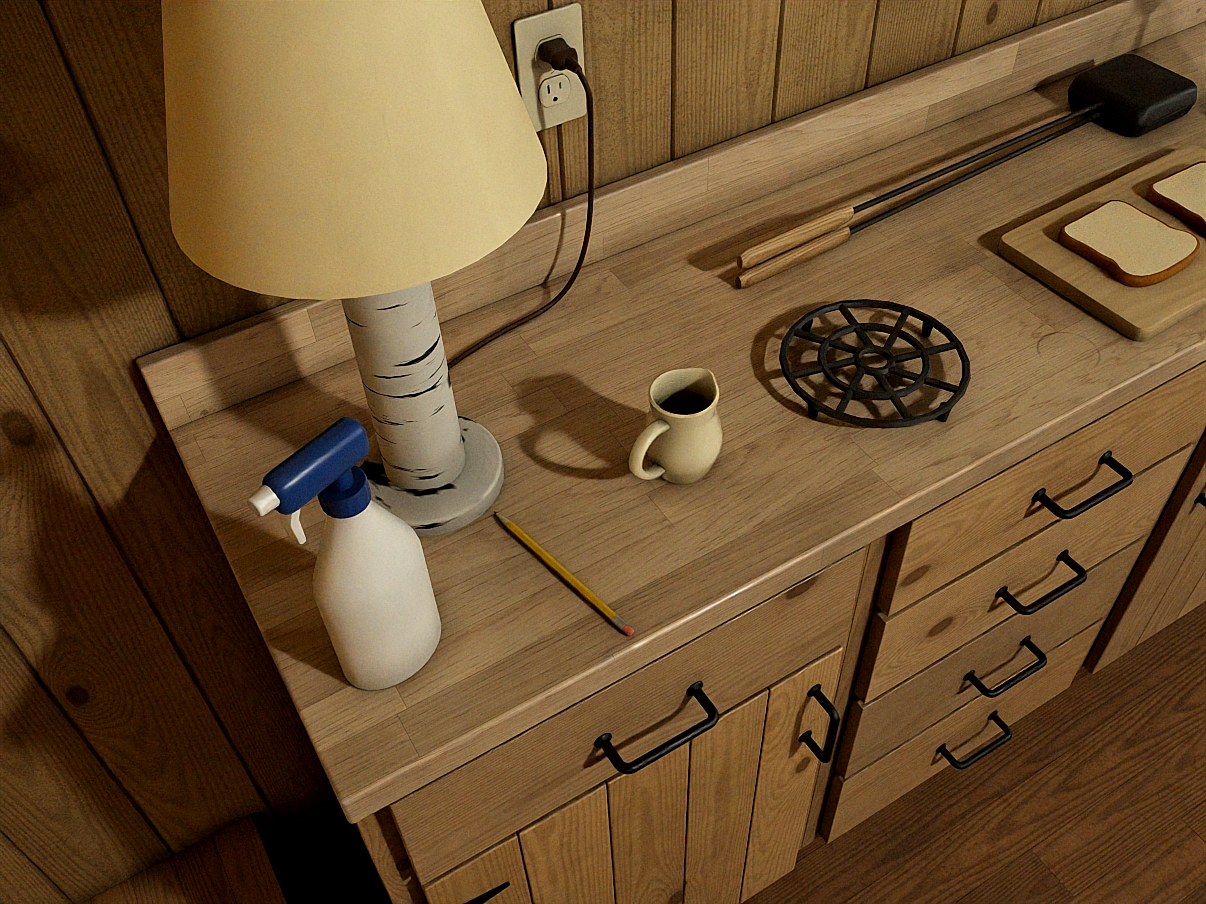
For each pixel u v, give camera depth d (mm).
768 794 1262
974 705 1469
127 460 1065
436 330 855
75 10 796
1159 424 1178
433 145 651
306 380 1086
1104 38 1423
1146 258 1119
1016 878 1596
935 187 1273
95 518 1088
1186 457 1291
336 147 629
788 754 1215
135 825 1426
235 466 1009
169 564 1177
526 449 1010
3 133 823
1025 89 1404
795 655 1056
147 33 832
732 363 1080
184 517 1147
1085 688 1803
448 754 812
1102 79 1343
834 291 1150
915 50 1284
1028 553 1215
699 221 1244
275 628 885
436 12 629
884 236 1212
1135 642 1709
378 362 843
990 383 1047
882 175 1294
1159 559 1495
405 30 616
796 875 1610
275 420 1049
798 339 1101
